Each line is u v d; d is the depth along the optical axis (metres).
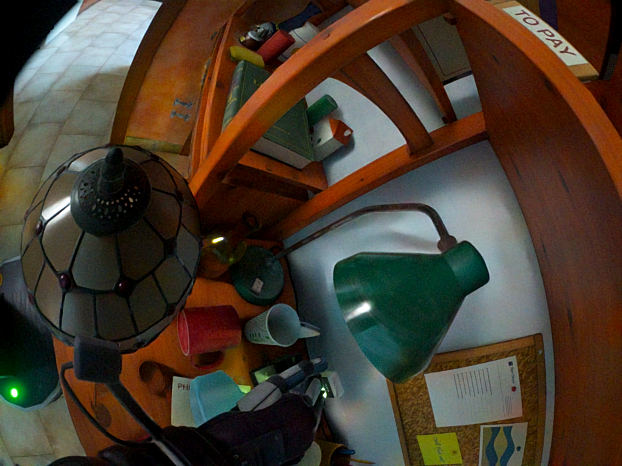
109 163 0.064
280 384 0.159
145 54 0.342
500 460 0.318
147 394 0.267
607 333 0.086
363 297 0.165
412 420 0.436
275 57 0.416
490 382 0.344
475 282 0.172
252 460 0.109
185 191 0.165
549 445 0.266
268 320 0.485
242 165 0.329
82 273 0.077
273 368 0.460
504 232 0.328
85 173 0.067
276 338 0.466
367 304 0.163
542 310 0.297
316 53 0.139
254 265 0.494
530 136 0.127
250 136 0.224
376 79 0.191
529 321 0.311
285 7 0.420
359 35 0.122
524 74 0.074
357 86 0.199
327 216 0.544
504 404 0.326
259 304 0.494
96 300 0.088
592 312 0.110
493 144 0.281
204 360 0.374
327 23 0.498
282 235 0.577
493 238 0.341
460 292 0.175
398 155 0.380
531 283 0.307
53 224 0.057
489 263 0.349
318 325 0.583
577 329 0.150
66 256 0.067
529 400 0.298
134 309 0.116
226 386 0.319
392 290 0.166
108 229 0.084
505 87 0.114
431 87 0.237
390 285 0.168
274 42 0.365
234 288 0.466
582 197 0.087
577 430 0.131
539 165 0.140
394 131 0.425
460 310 0.384
